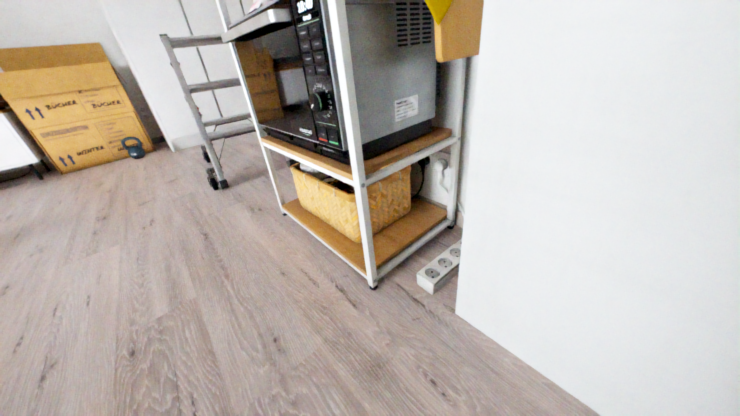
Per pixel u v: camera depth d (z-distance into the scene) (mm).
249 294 760
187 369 587
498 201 367
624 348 315
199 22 2146
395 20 547
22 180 2077
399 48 577
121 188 1655
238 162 1839
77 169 2131
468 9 550
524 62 280
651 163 236
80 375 604
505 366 518
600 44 232
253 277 819
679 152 221
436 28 517
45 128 1958
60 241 1157
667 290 263
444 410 468
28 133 2036
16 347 693
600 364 346
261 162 1781
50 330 729
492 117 329
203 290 795
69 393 571
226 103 2450
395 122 640
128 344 661
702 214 225
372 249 657
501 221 376
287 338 625
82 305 799
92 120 2101
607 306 312
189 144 2376
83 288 867
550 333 386
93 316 756
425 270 709
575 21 238
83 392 570
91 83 2011
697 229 231
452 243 849
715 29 186
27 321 768
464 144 795
